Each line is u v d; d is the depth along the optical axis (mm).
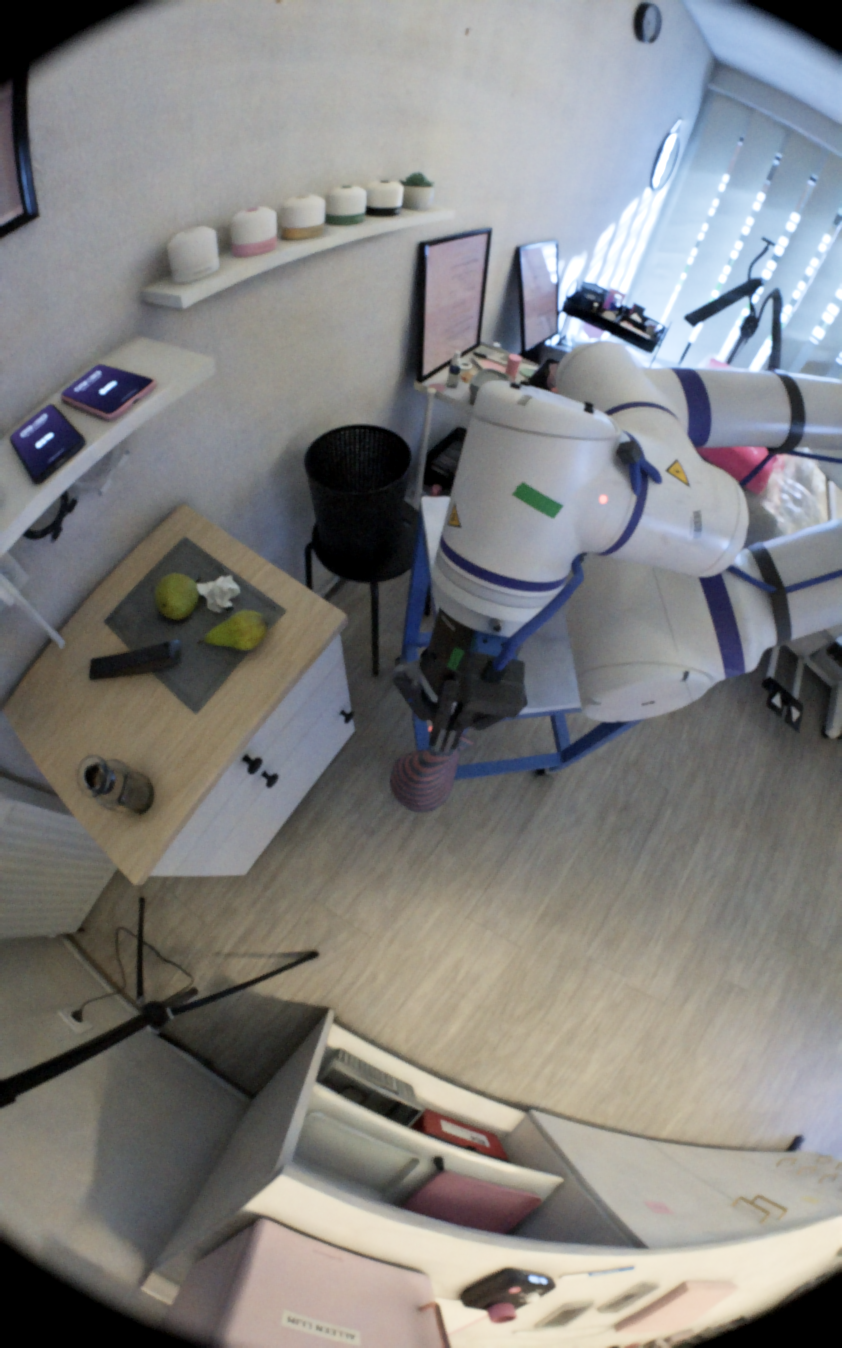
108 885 1113
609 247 1651
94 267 315
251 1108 797
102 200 239
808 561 394
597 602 511
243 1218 226
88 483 533
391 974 1154
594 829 1395
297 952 1144
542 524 293
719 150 1115
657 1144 812
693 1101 985
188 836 644
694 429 369
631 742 1527
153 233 345
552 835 1375
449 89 402
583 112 653
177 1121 604
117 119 140
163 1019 647
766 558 425
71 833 787
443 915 1244
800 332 1856
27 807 621
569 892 1307
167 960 1058
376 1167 548
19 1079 219
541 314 1398
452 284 975
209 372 442
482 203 808
